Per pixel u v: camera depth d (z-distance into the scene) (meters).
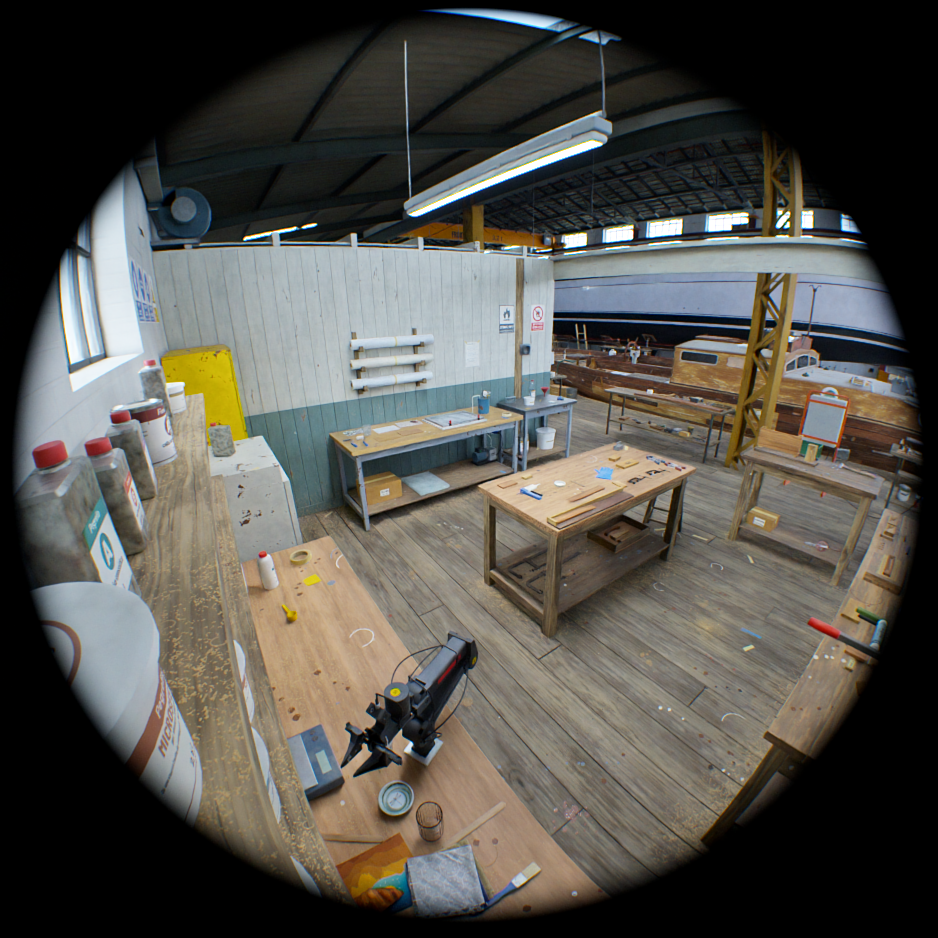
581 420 7.675
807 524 3.817
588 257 4.742
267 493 2.090
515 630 2.716
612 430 7.020
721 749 1.814
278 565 2.002
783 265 3.063
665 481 2.856
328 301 3.801
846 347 11.124
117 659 0.184
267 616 1.652
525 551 3.290
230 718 0.280
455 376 4.886
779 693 2.071
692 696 2.139
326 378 4.019
